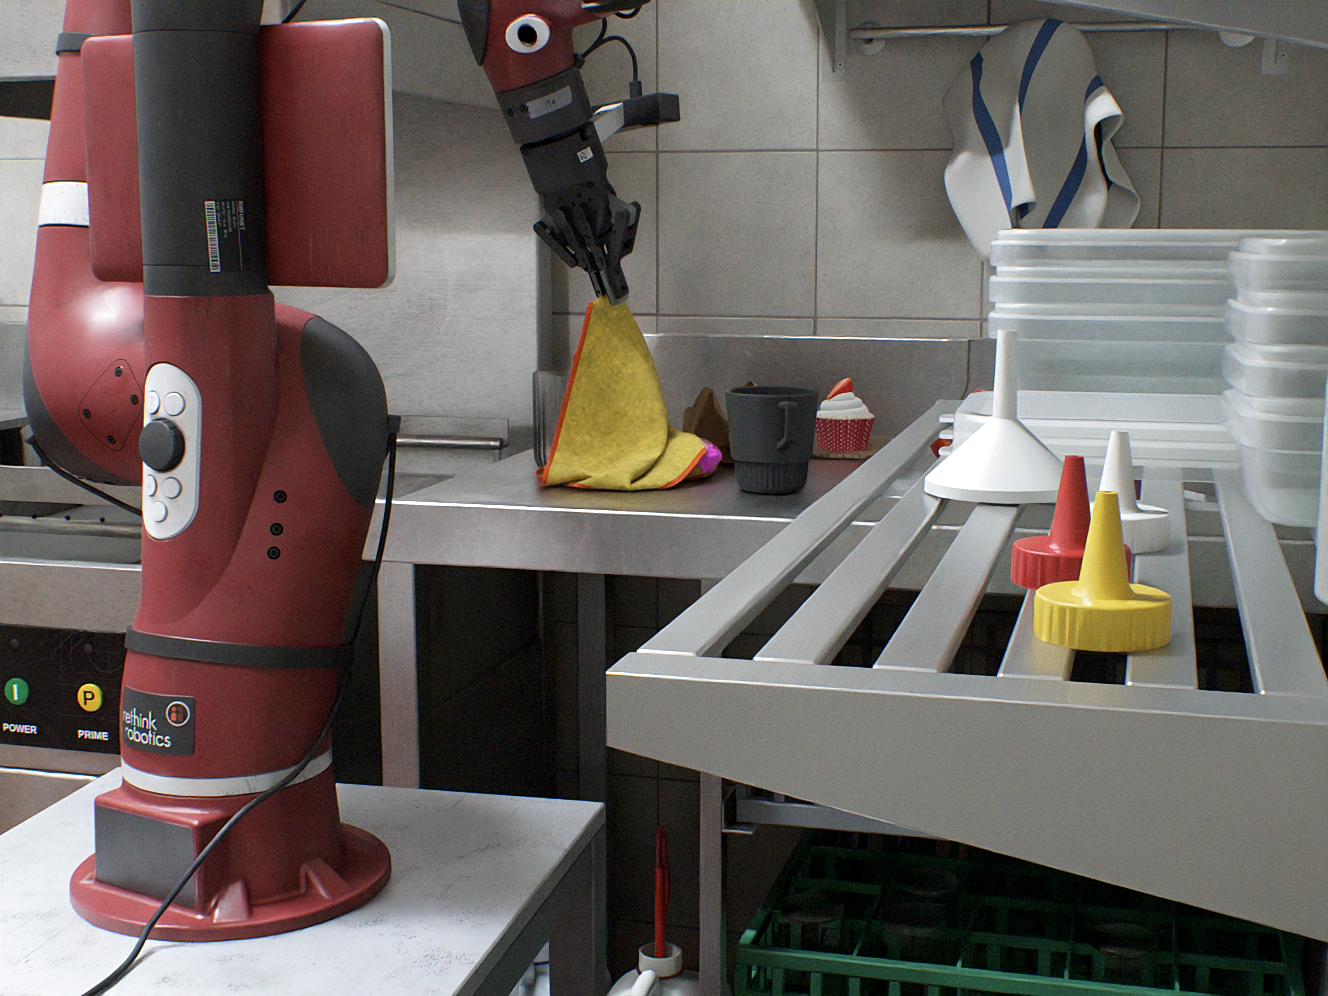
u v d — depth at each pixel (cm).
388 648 163.9
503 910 113.9
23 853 124.0
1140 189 203.9
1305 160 198.8
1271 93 198.6
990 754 53.2
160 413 110.3
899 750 54.0
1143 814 52.3
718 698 55.3
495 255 218.5
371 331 224.4
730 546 150.3
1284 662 57.1
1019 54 196.5
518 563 155.7
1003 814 53.4
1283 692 53.6
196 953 107.2
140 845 112.4
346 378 116.7
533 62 162.1
